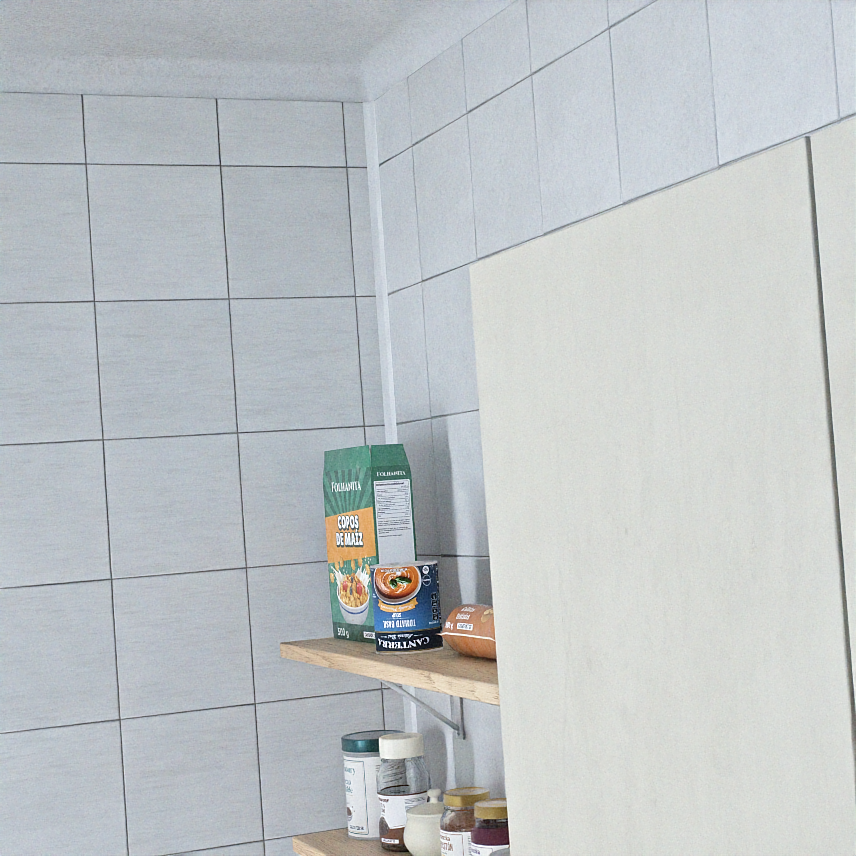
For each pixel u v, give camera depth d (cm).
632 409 94.2
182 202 242.7
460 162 224.9
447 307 231.4
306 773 244.4
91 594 234.0
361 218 253.3
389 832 222.6
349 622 233.5
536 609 107.1
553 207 199.9
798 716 80.6
